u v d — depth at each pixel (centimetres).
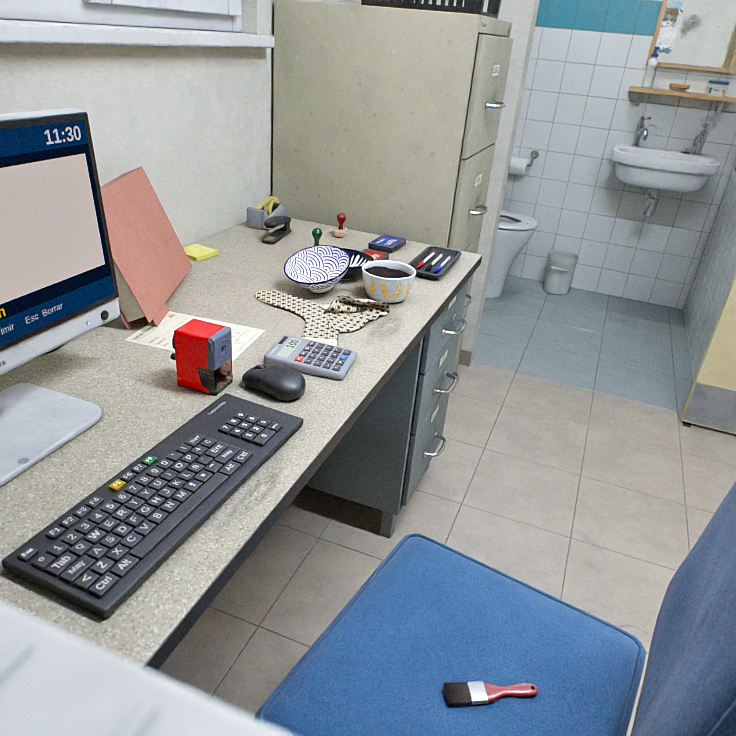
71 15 120.5
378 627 97.1
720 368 235.5
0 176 77.5
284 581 163.2
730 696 47.4
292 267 142.3
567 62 332.6
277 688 88.2
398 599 101.9
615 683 91.9
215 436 87.5
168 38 134.3
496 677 90.5
